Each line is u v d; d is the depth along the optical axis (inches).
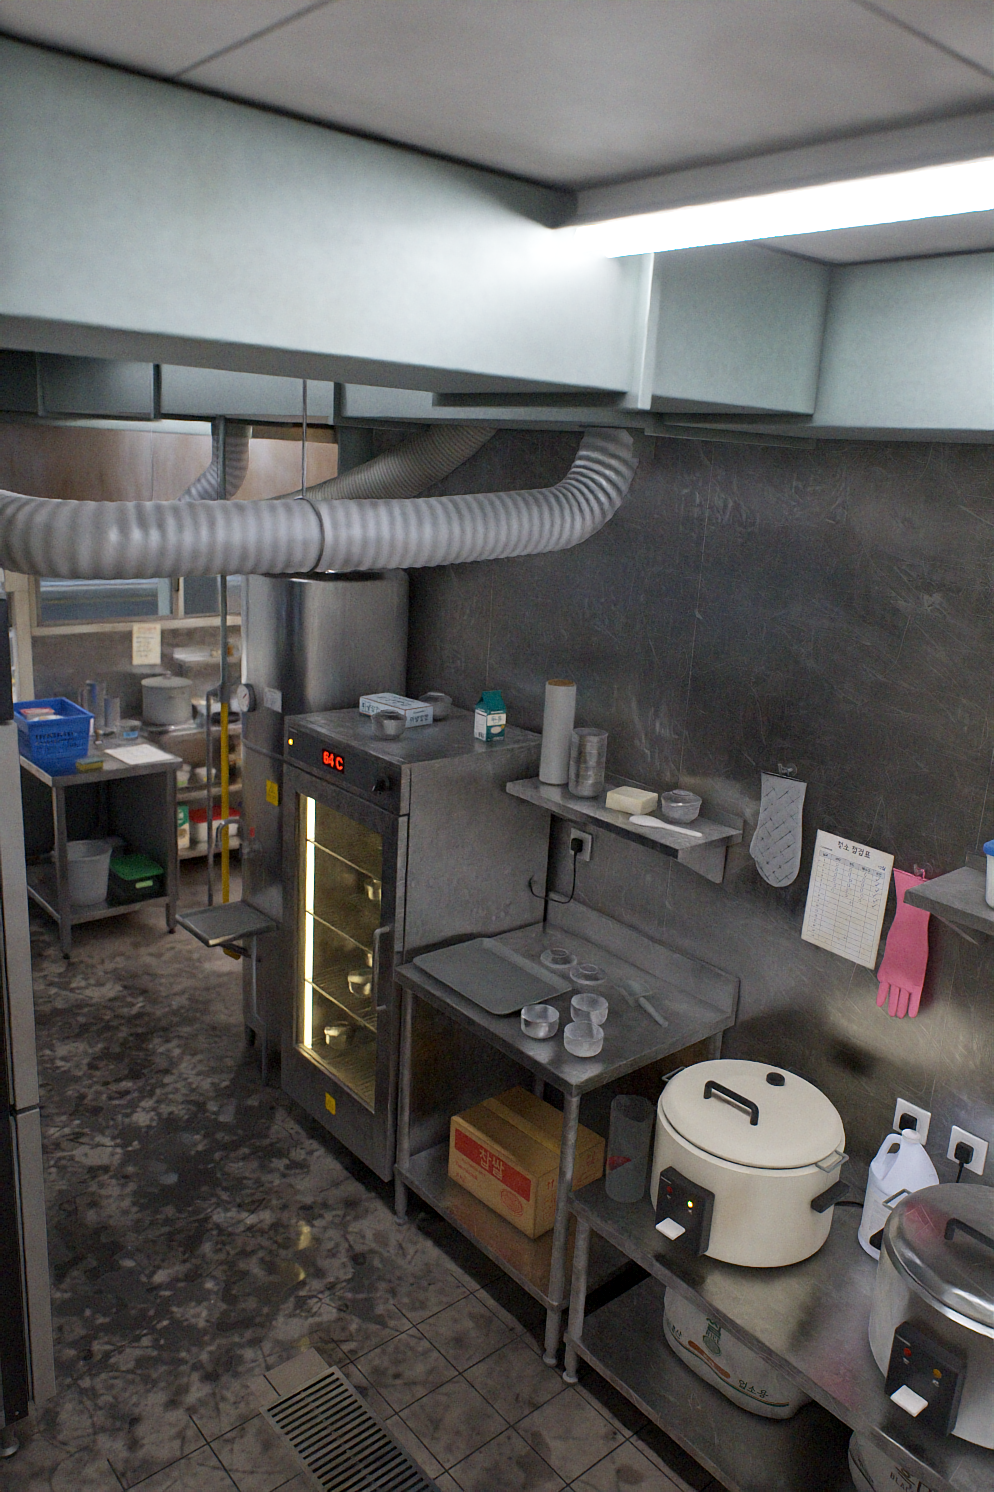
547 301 56.91
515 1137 124.03
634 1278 125.66
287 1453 101.27
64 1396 105.83
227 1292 119.98
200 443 225.27
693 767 118.94
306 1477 99.02
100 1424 103.08
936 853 98.69
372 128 47.61
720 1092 99.10
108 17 36.73
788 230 50.41
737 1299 93.62
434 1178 128.55
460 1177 127.31
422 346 52.63
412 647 155.34
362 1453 101.70
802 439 95.67
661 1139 100.62
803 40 35.16
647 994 118.37
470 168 52.09
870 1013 105.96
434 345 53.06
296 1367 110.77
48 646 214.83
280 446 237.01
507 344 55.88
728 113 42.77
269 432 275.50
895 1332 81.35
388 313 51.02
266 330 47.35
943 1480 77.85
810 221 49.24
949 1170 101.64
